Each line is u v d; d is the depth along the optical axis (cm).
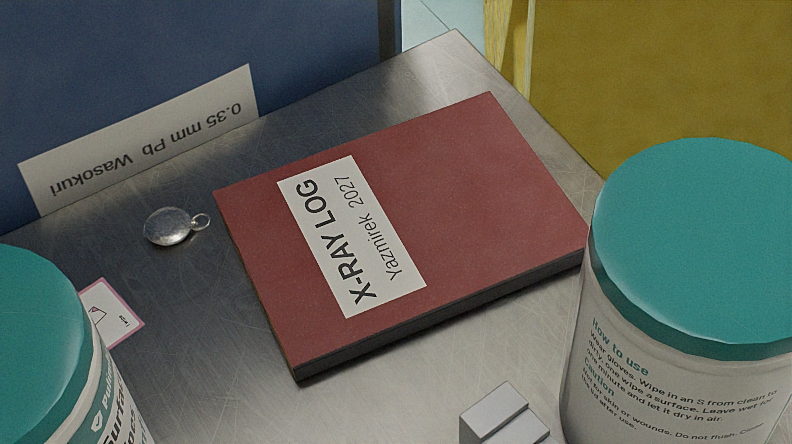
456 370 63.0
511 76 150.8
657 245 46.5
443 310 64.2
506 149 71.6
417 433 60.6
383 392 62.3
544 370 62.8
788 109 119.7
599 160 127.5
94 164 73.1
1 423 42.4
